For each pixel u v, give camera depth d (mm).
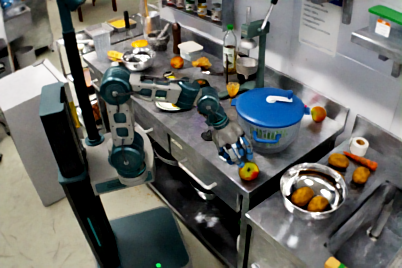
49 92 1187
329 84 1559
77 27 5189
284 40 1665
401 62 978
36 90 1945
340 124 1576
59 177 1259
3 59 3149
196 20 2164
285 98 1364
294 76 1717
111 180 1347
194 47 2077
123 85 1003
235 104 1413
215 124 1138
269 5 1638
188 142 1496
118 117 1090
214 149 1457
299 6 1497
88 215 1390
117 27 2648
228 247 1851
